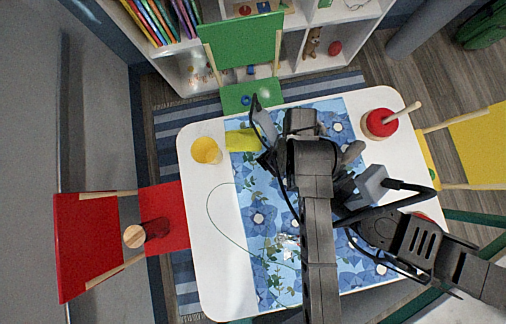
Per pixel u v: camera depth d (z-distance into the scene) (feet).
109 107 2.492
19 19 1.418
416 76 3.391
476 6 3.324
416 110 3.274
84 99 2.093
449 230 2.913
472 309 1.161
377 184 0.526
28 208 1.274
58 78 1.690
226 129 1.504
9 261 1.098
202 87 3.178
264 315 2.217
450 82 3.367
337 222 0.577
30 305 1.146
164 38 2.090
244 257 1.340
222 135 1.499
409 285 2.012
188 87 3.181
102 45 2.565
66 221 1.341
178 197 2.130
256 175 1.438
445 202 2.991
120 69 2.899
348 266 1.319
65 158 1.614
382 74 3.402
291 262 1.328
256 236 1.361
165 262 2.877
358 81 3.358
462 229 2.912
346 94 1.551
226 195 1.417
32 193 1.321
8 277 1.073
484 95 3.319
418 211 1.330
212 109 3.288
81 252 1.391
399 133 1.488
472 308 1.163
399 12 3.202
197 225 1.381
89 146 2.044
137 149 2.936
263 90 2.349
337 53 3.091
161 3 1.696
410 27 2.851
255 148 1.402
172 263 2.856
